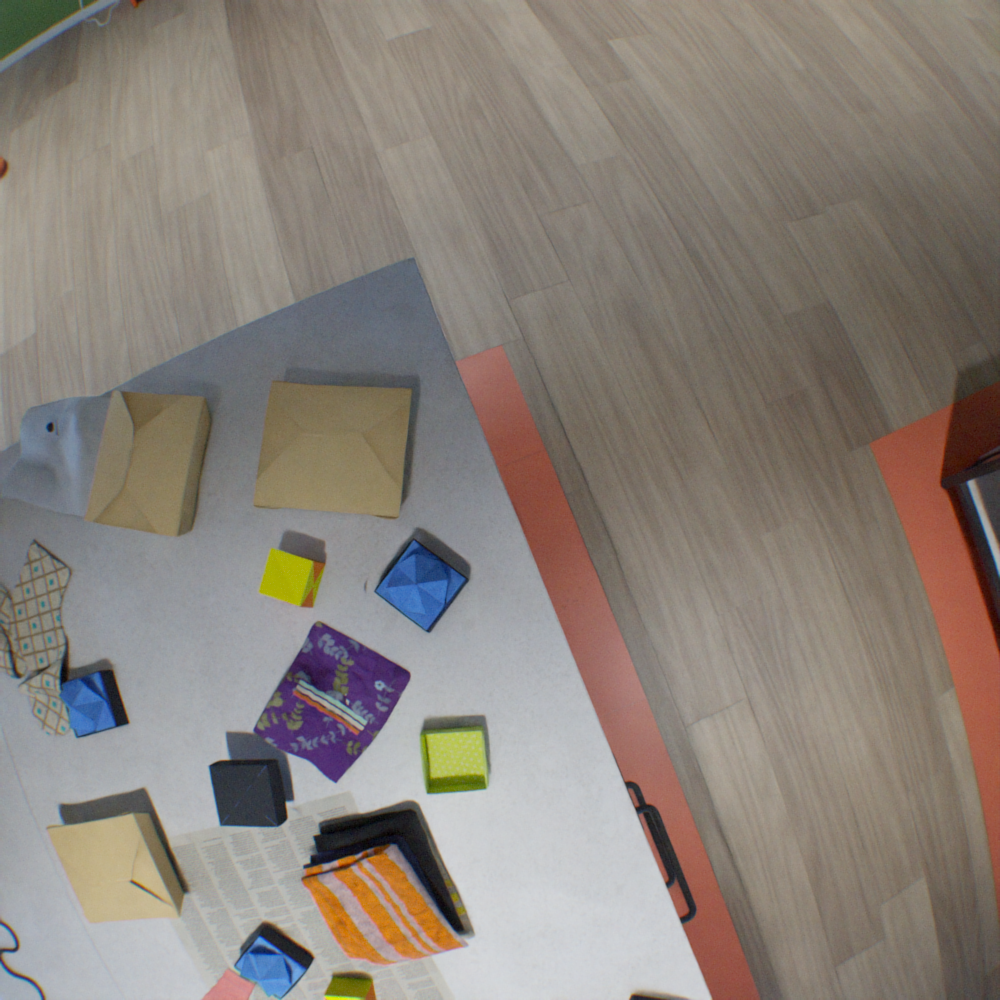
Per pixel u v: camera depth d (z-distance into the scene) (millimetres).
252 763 678
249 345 835
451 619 775
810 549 1700
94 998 647
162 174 1907
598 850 725
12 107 2019
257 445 810
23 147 1963
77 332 1796
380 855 649
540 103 1956
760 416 1765
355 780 738
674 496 1722
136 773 728
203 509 794
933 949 1459
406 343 837
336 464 743
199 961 677
